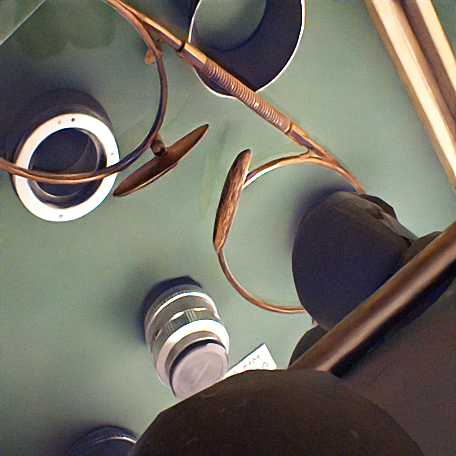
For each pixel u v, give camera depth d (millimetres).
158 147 159
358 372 52
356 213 105
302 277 108
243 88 161
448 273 56
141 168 161
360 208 106
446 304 55
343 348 52
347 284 102
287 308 197
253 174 172
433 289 55
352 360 53
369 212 107
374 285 99
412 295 54
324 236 106
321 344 52
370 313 53
